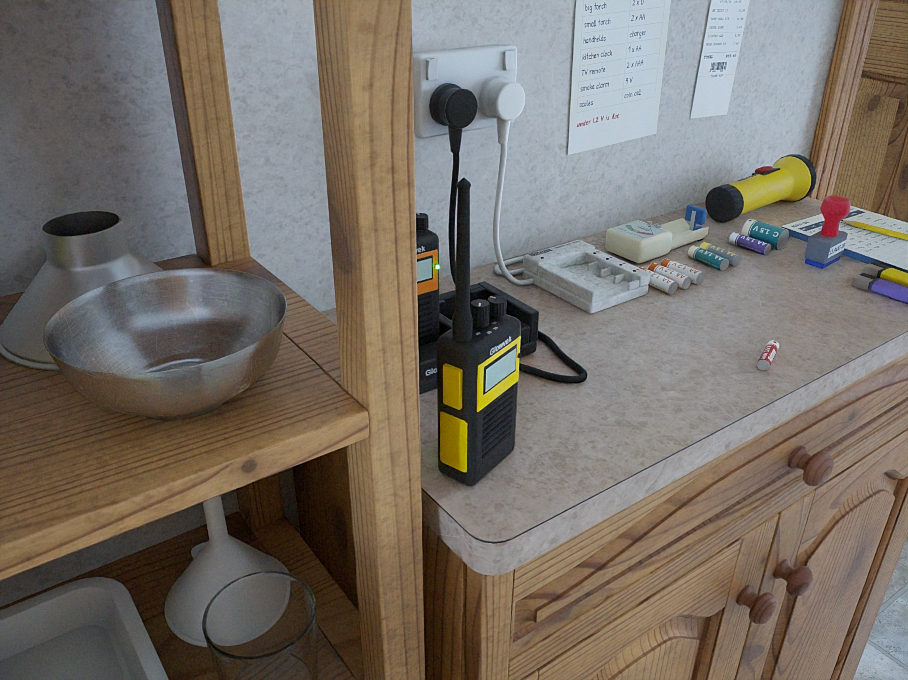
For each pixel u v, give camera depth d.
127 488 0.384
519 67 0.803
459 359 0.494
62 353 0.431
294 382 0.472
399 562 0.514
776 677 1.011
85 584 0.652
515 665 0.604
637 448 0.582
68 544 0.367
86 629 0.646
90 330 0.461
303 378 0.476
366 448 0.465
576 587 0.612
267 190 0.694
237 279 0.490
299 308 0.560
